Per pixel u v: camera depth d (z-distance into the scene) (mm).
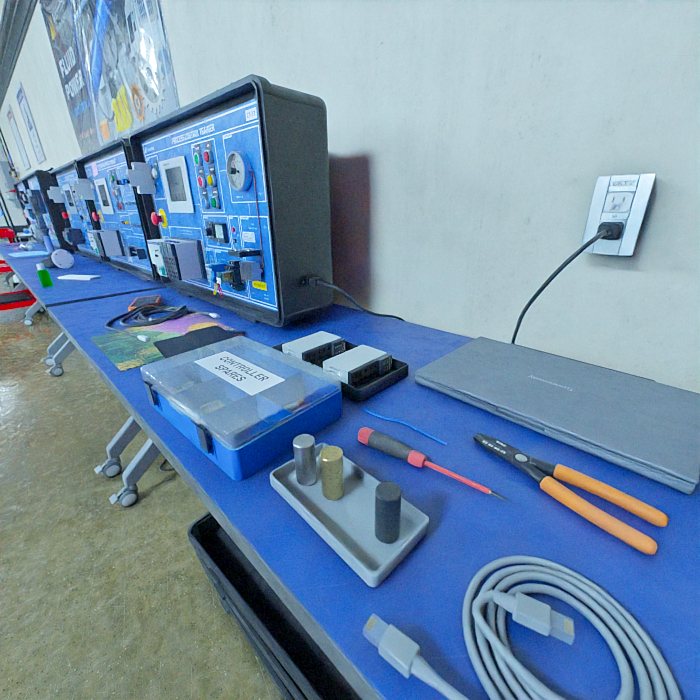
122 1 1457
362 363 550
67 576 1019
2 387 2120
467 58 636
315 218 756
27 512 1238
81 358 2513
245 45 1030
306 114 675
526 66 580
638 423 411
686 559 276
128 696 766
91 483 1364
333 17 801
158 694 768
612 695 200
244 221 784
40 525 1186
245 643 855
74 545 1113
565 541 292
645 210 497
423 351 675
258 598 797
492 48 605
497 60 605
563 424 411
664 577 263
